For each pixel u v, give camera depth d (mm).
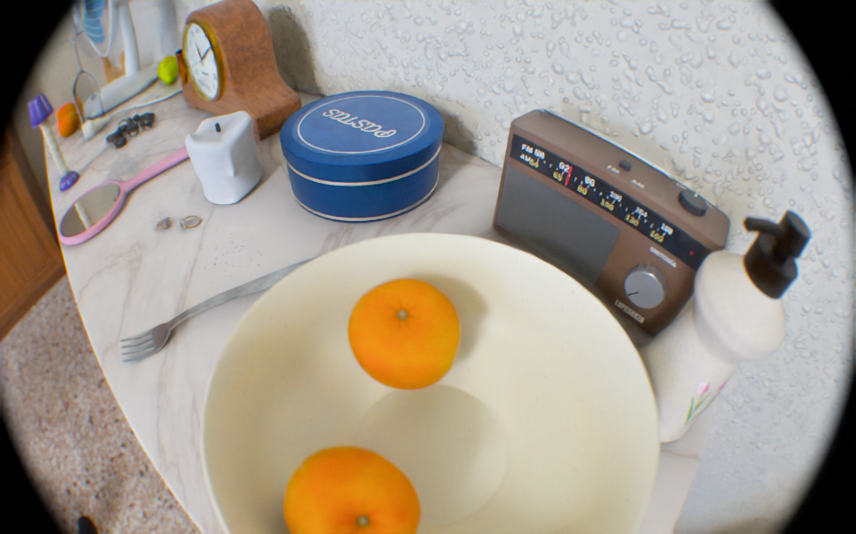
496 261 240
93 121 503
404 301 214
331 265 229
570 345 228
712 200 284
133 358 247
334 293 238
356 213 345
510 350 250
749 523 438
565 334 229
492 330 256
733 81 209
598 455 190
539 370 239
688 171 287
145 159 442
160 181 404
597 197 255
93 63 1212
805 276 237
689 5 195
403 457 219
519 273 237
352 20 419
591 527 154
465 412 239
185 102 564
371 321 206
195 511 185
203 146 322
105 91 600
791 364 285
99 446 875
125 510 761
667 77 250
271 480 181
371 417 235
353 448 170
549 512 182
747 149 232
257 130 430
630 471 159
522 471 208
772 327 133
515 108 372
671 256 234
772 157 217
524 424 227
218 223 353
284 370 221
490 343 255
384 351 199
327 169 310
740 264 150
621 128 310
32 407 884
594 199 258
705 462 458
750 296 139
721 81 217
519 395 237
